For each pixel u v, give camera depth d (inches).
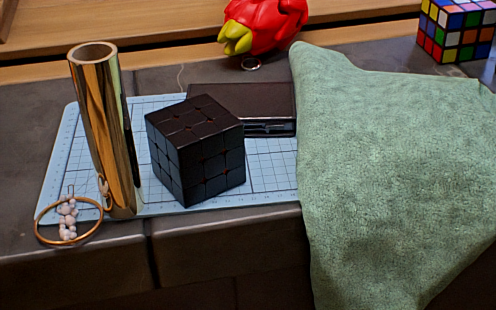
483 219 16.08
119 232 16.55
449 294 21.57
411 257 17.06
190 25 26.79
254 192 17.60
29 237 16.51
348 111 18.27
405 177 16.45
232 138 16.73
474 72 23.41
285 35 24.37
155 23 27.11
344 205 16.66
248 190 17.69
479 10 22.88
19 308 16.96
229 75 23.91
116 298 18.20
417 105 17.56
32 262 16.06
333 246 16.93
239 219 16.85
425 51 24.98
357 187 16.65
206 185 17.05
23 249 16.13
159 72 24.33
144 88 23.27
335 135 17.62
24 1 30.01
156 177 18.36
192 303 19.04
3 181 18.66
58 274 16.51
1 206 17.65
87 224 16.87
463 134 16.53
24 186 18.41
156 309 18.86
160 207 17.19
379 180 16.61
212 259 17.39
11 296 16.63
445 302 21.81
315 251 17.01
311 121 18.42
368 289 17.56
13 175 18.90
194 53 25.71
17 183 18.55
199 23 26.94
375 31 26.92
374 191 16.61
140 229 16.63
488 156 16.15
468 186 16.09
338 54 22.61
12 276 16.21
